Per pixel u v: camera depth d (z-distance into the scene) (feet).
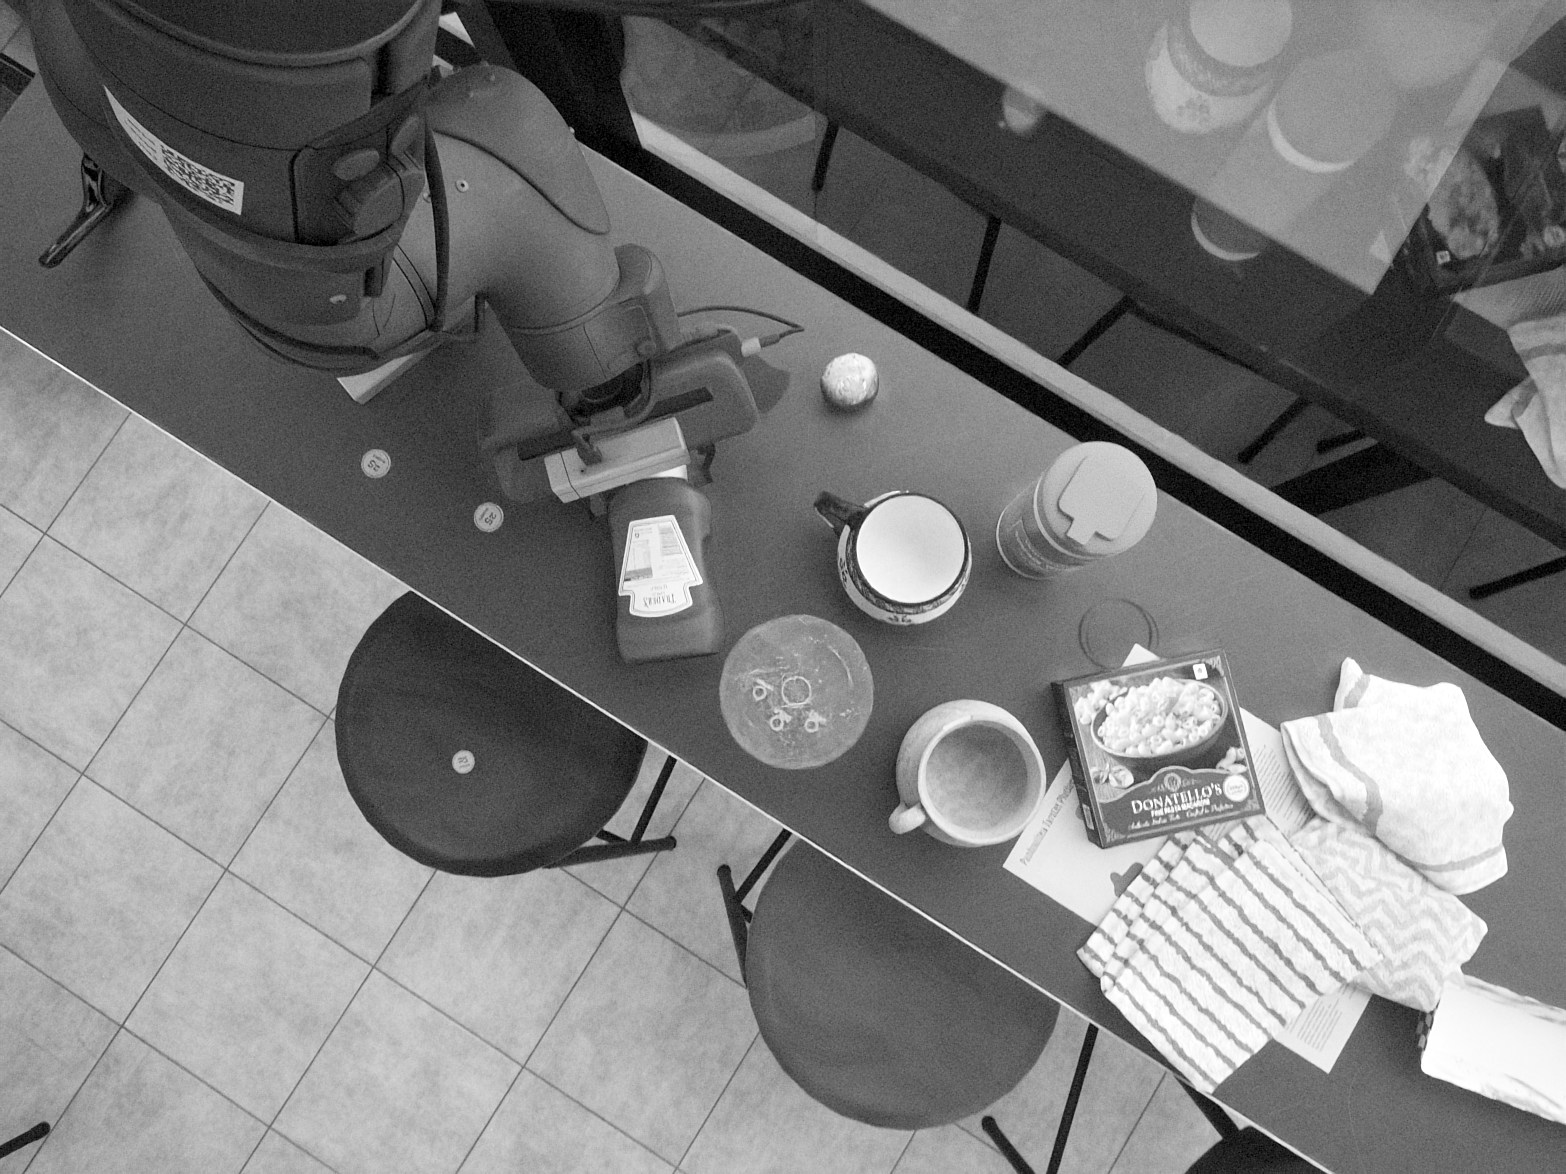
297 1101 5.247
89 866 5.372
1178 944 2.331
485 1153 5.217
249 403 2.530
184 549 5.543
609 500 2.502
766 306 2.551
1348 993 2.373
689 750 2.439
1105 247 2.722
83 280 2.564
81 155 2.598
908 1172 5.200
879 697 2.450
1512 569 3.068
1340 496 3.279
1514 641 3.537
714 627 2.303
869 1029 3.193
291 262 1.045
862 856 2.412
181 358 2.542
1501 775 2.241
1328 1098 2.352
